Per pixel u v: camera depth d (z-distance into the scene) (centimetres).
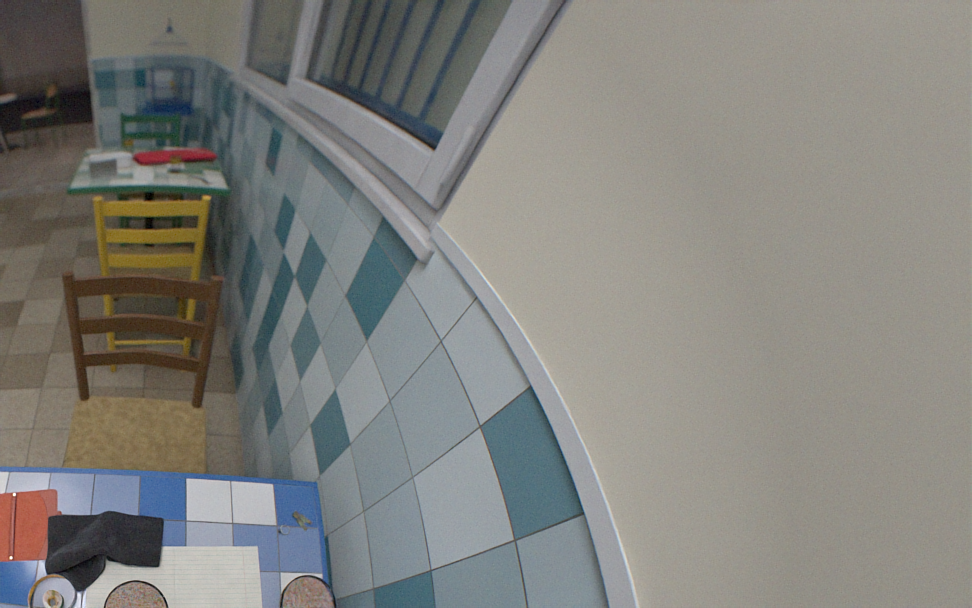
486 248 23.2
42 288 196.9
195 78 152.7
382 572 51.3
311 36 41.5
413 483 44.0
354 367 59.3
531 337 20.7
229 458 146.7
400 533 47.0
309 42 42.9
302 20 39.6
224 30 91.7
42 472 67.0
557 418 19.1
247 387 139.1
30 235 225.6
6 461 154.7
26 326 184.8
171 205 86.0
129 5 109.3
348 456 63.9
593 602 15.6
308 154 58.3
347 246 53.7
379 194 38.0
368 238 46.1
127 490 64.4
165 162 119.8
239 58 88.3
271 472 111.6
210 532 60.6
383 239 42.1
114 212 90.1
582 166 10.6
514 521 25.4
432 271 33.2
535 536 22.5
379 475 53.2
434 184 27.5
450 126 21.3
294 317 86.4
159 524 61.1
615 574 13.8
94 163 108.7
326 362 70.9
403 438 46.1
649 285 9.2
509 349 23.9
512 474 25.6
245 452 143.5
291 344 90.6
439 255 31.0
